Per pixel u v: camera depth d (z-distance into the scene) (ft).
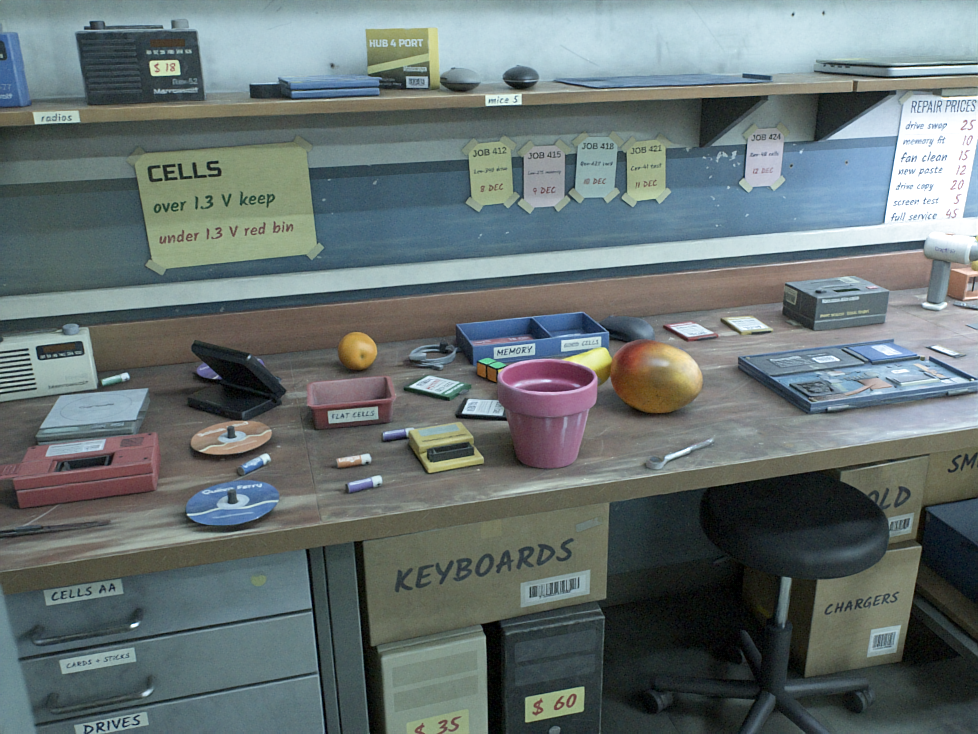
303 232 5.656
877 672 6.553
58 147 5.142
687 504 7.197
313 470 4.290
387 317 5.922
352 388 4.984
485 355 5.540
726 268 6.470
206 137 5.328
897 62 5.452
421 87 5.120
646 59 5.860
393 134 5.605
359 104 4.633
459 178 5.808
